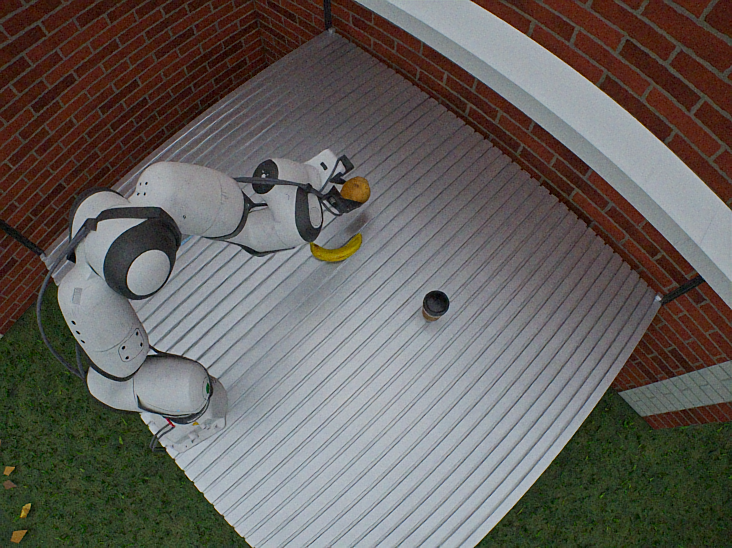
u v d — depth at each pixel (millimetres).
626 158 184
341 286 1239
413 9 214
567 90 197
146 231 558
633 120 192
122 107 1781
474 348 1171
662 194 178
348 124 1408
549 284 1232
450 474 1065
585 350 1167
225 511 1021
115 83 1656
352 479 1057
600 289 1227
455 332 1185
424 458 1079
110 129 1813
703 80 743
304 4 1650
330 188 999
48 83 1387
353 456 1077
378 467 1068
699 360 1321
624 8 772
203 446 1077
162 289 1232
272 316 1197
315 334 1182
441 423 1105
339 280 1232
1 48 1166
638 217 1181
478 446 1084
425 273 1241
